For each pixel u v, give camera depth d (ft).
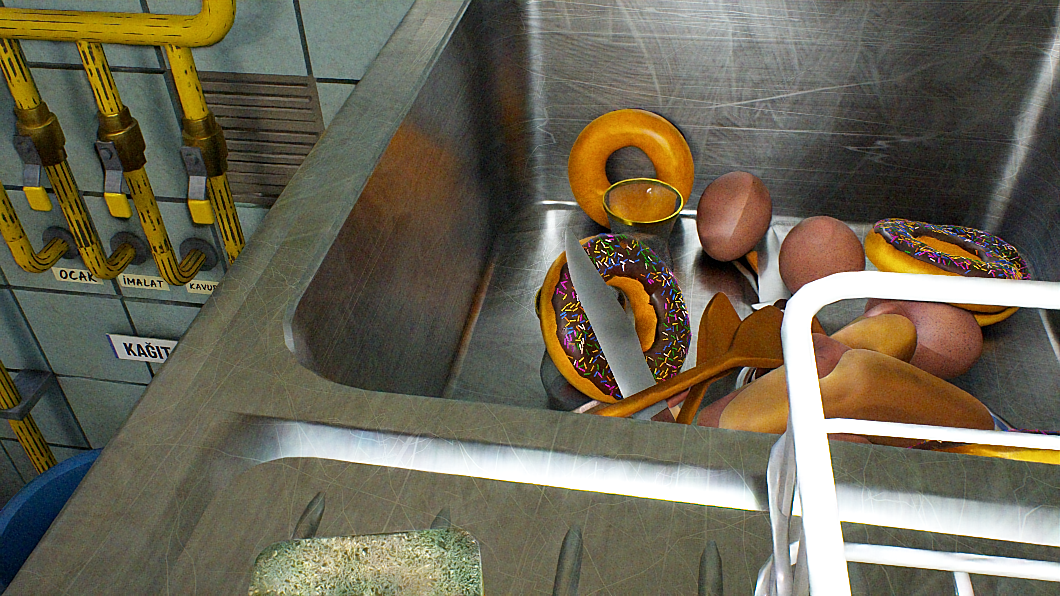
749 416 1.659
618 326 1.711
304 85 2.831
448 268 2.060
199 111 2.677
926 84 2.252
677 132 2.362
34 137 2.801
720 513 1.007
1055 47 2.137
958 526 0.978
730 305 2.123
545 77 2.416
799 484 0.548
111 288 3.549
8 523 3.460
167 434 1.097
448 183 2.031
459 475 1.060
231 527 1.014
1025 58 2.174
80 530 0.987
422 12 2.074
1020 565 0.845
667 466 1.034
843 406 1.551
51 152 2.869
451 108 2.030
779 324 1.999
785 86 2.318
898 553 0.859
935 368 1.961
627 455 1.048
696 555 0.966
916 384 1.593
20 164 3.224
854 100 2.307
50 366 3.950
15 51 2.676
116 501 1.021
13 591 0.929
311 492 1.048
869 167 2.406
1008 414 1.960
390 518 1.016
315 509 1.021
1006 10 2.119
